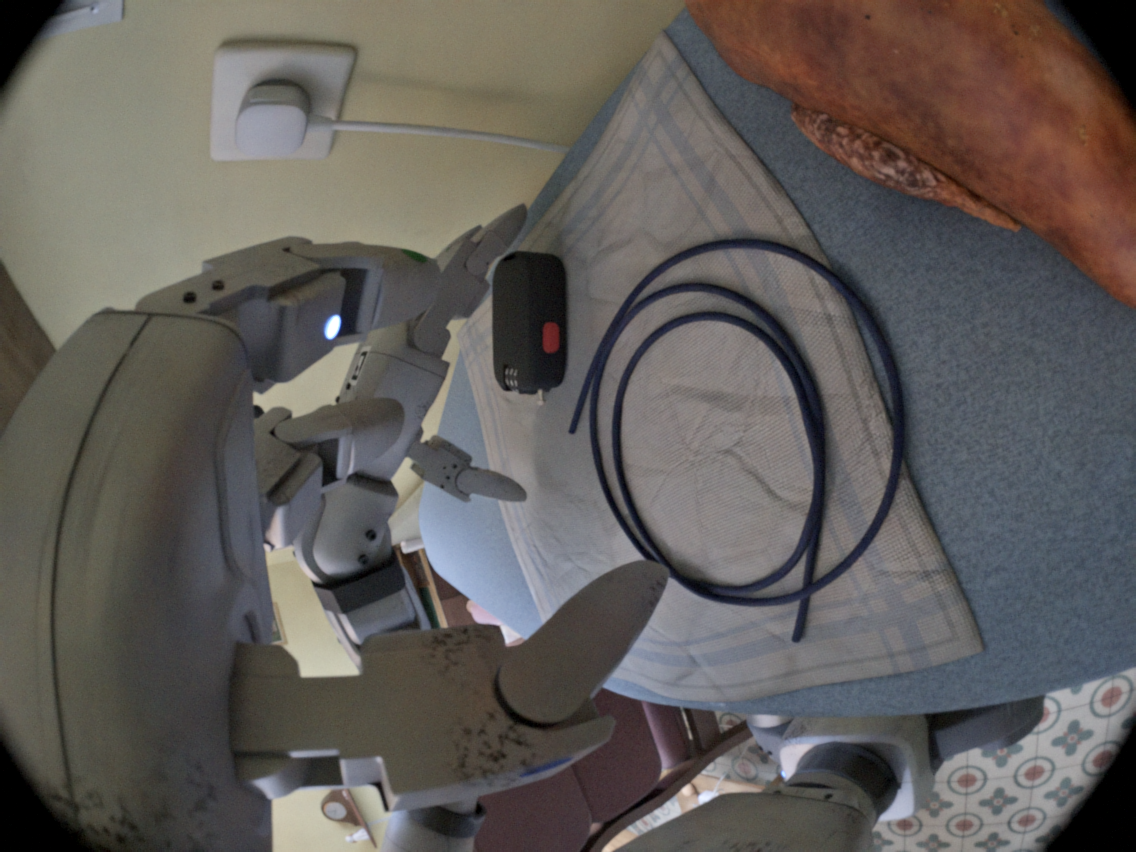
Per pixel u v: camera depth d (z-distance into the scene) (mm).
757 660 174
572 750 54
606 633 75
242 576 52
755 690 176
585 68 228
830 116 97
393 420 157
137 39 90
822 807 165
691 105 168
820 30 66
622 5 185
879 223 117
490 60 205
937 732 196
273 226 261
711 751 889
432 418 768
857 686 134
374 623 226
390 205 293
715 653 196
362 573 224
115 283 217
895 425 120
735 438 180
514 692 59
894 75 61
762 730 349
